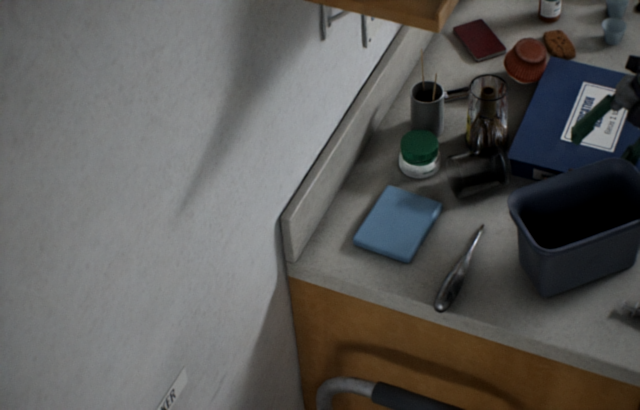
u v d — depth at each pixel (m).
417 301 1.990
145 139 1.528
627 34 2.376
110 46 1.393
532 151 2.136
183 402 1.851
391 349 2.114
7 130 1.256
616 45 2.356
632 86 1.936
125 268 1.572
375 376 2.191
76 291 1.474
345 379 2.017
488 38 2.373
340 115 2.121
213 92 1.661
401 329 2.062
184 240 1.705
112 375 1.618
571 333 1.929
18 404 1.420
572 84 2.238
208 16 1.588
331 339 2.169
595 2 2.443
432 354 2.074
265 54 1.778
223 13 1.623
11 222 1.309
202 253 1.770
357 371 2.204
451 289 1.964
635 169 1.951
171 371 1.783
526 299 1.978
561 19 2.414
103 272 1.522
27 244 1.349
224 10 1.623
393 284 2.015
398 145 2.217
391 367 2.151
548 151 2.134
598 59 2.333
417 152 2.128
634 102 1.937
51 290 1.421
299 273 2.068
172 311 1.732
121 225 1.532
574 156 2.122
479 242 2.061
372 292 2.019
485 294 1.990
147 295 1.648
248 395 2.090
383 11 1.682
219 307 1.877
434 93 2.147
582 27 2.396
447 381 2.110
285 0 1.788
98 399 1.600
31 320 1.398
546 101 2.214
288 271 2.077
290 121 1.930
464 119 2.249
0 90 1.226
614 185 1.991
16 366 1.394
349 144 2.136
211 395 1.943
